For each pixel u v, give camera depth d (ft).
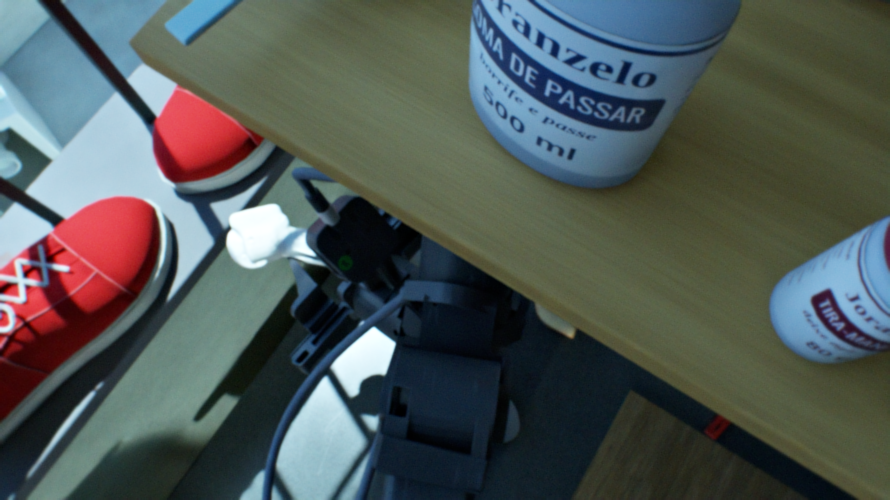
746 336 0.836
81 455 2.111
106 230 1.800
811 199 0.895
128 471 2.487
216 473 2.634
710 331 0.839
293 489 2.608
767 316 0.844
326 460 2.641
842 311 0.695
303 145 0.941
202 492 2.612
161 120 1.932
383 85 0.970
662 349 0.833
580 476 2.598
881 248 0.630
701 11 0.565
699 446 2.618
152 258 1.874
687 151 0.923
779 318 0.815
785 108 0.942
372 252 1.434
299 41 0.999
